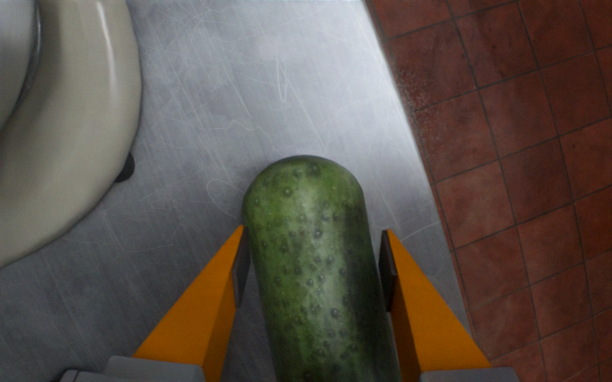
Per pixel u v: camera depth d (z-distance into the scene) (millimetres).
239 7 255
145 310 291
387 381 163
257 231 177
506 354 1241
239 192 275
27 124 234
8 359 303
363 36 257
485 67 1098
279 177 175
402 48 1096
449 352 119
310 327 161
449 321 131
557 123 1118
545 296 1205
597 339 1229
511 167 1142
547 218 1164
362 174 271
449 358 117
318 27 257
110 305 291
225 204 276
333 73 261
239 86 264
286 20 256
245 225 187
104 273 287
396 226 277
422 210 274
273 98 265
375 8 1080
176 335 124
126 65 236
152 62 262
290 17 256
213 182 274
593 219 1161
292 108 265
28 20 169
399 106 264
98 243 283
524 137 1127
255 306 288
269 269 173
